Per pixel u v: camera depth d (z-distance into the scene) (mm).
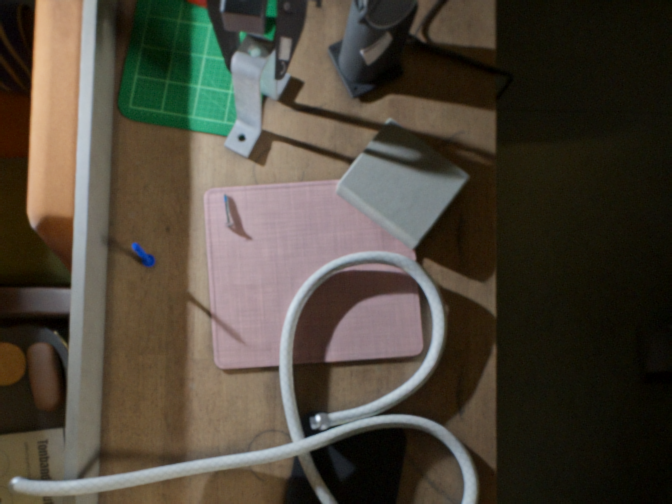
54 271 836
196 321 521
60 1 537
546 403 1316
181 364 518
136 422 515
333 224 522
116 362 518
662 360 1318
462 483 512
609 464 1308
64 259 647
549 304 1330
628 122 1356
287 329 499
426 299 522
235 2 336
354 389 517
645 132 1354
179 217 526
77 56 542
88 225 468
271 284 519
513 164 1349
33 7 1370
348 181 499
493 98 533
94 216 484
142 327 520
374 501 508
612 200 1344
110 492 511
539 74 1362
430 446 514
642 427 1313
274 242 521
